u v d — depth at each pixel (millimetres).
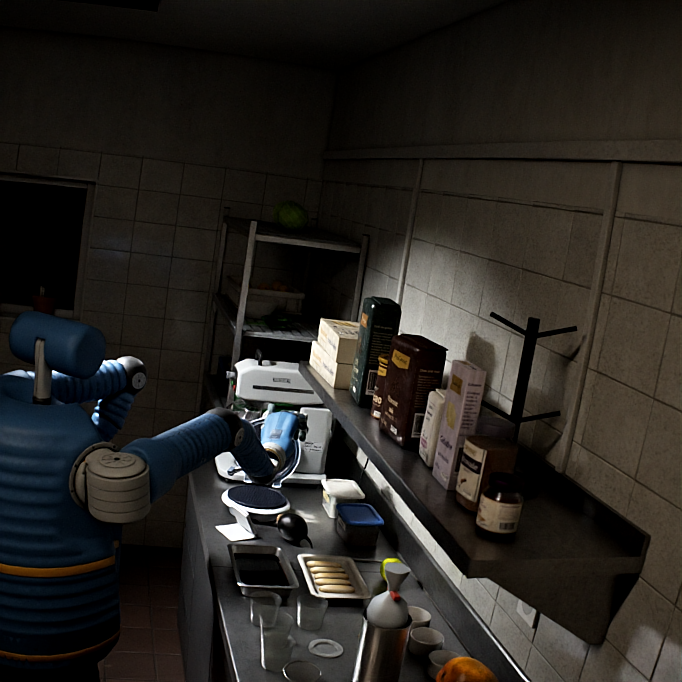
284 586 2105
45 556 1560
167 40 3674
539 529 1451
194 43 3688
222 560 2290
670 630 1274
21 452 1526
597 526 1499
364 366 2136
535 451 1815
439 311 2458
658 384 1408
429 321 2529
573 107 1786
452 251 2407
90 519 1630
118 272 3966
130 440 4138
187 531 3126
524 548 1354
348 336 2312
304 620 2024
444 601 2151
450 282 2398
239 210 4056
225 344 4167
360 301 3266
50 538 1558
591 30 1723
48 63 3681
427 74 2762
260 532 2530
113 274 3961
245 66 3923
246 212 4067
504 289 2053
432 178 2623
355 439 1947
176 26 3278
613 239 1594
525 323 1928
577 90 1772
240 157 4006
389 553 2518
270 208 4092
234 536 2461
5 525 1529
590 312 1629
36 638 1591
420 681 1808
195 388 4172
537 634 1693
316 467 3035
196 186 3981
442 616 2144
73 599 1615
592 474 1581
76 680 1763
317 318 3789
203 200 4003
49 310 3938
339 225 3709
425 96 2761
